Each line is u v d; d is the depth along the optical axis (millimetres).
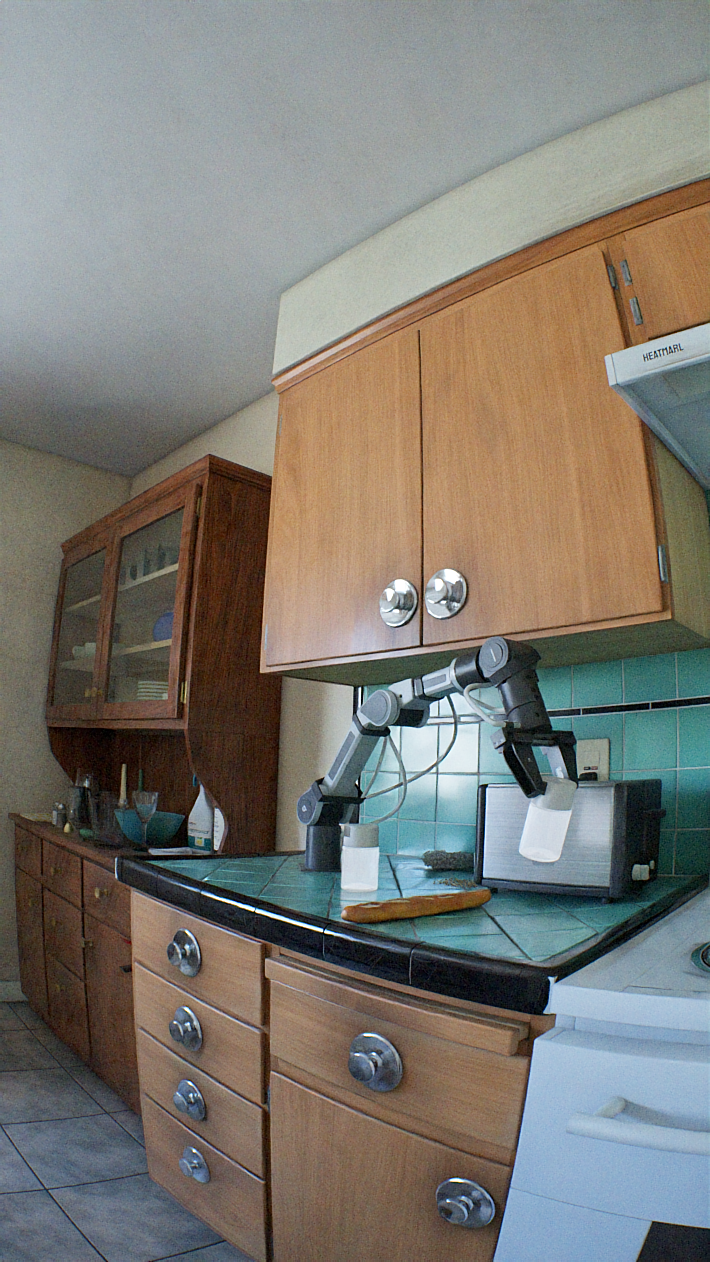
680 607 906
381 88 1013
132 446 2667
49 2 701
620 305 992
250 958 899
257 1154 804
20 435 2518
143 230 1434
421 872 1257
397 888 1082
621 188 972
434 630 1163
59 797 2526
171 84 980
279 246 1525
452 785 1435
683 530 977
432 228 1324
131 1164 1167
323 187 1314
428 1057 648
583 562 975
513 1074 568
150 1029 1070
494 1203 518
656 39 764
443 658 1247
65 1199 930
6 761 2391
